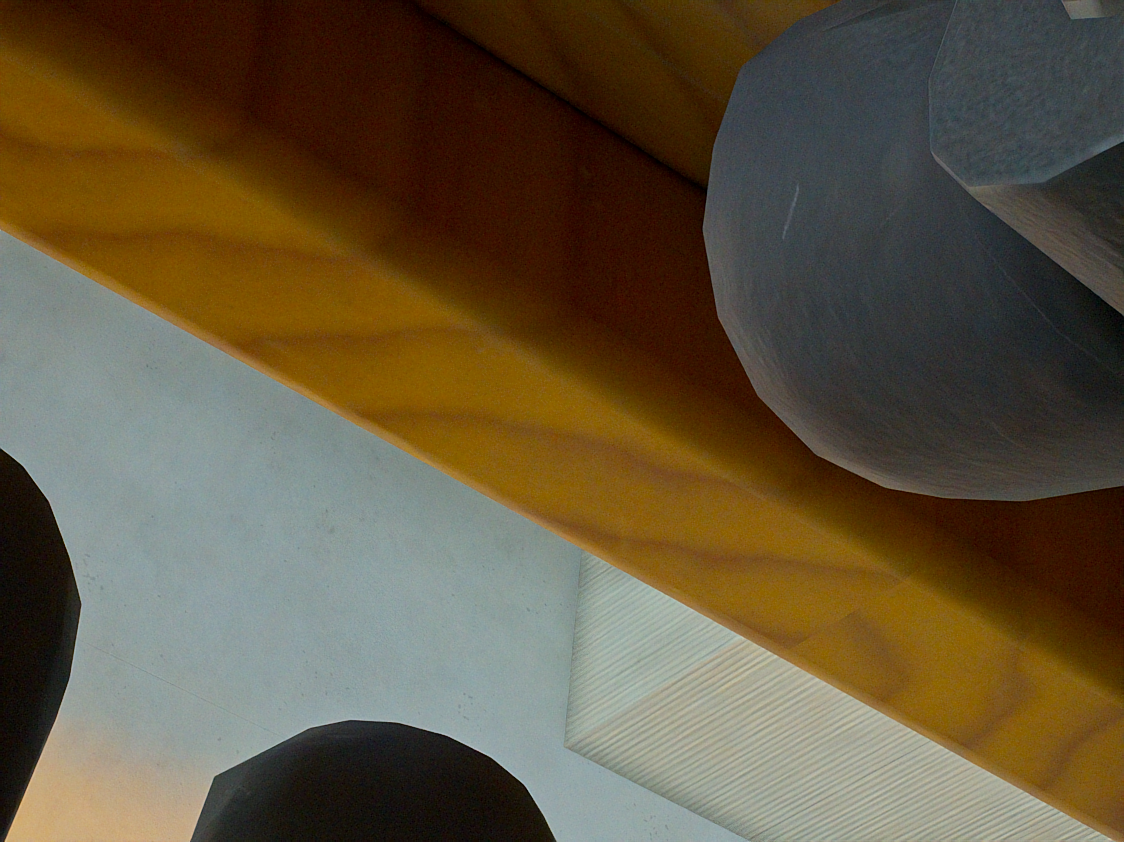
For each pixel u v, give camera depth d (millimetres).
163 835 2664
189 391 2957
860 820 3136
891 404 92
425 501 3109
